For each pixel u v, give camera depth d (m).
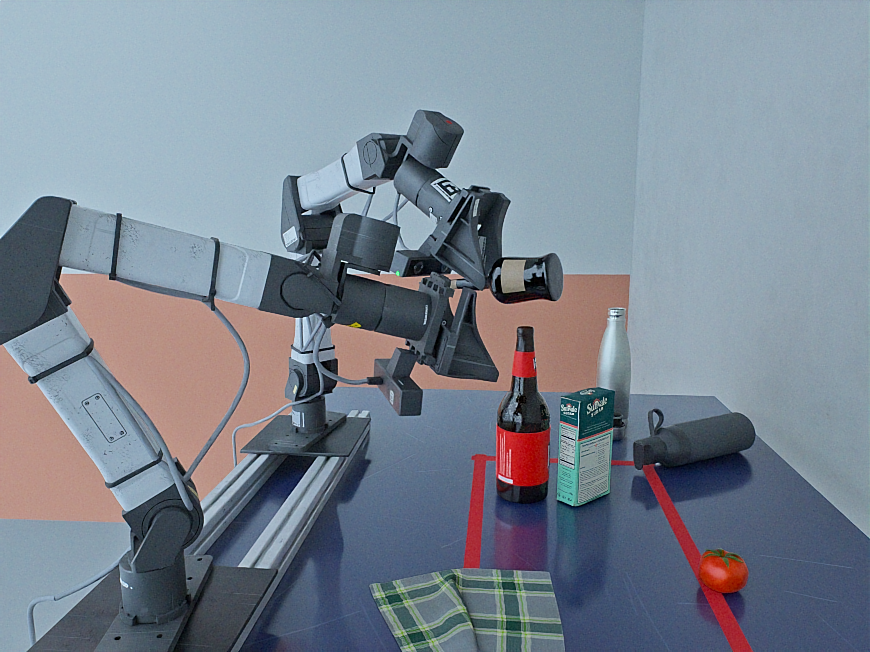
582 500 1.024
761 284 1.511
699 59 1.951
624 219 2.785
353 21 2.721
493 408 1.518
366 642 0.713
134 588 0.649
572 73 2.694
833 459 1.200
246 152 2.853
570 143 2.745
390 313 0.713
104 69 2.834
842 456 1.171
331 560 0.877
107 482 0.628
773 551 0.892
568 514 1.001
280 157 2.846
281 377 3.030
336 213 1.138
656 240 2.409
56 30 2.819
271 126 2.825
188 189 2.902
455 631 0.717
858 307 1.125
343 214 0.703
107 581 0.750
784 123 1.403
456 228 0.848
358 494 1.075
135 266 0.604
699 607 0.770
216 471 3.142
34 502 3.248
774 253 1.446
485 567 0.857
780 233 1.418
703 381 1.896
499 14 2.673
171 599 0.665
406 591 0.803
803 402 1.312
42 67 2.852
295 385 1.166
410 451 1.259
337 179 1.022
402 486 1.104
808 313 1.295
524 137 2.754
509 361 2.935
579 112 2.719
